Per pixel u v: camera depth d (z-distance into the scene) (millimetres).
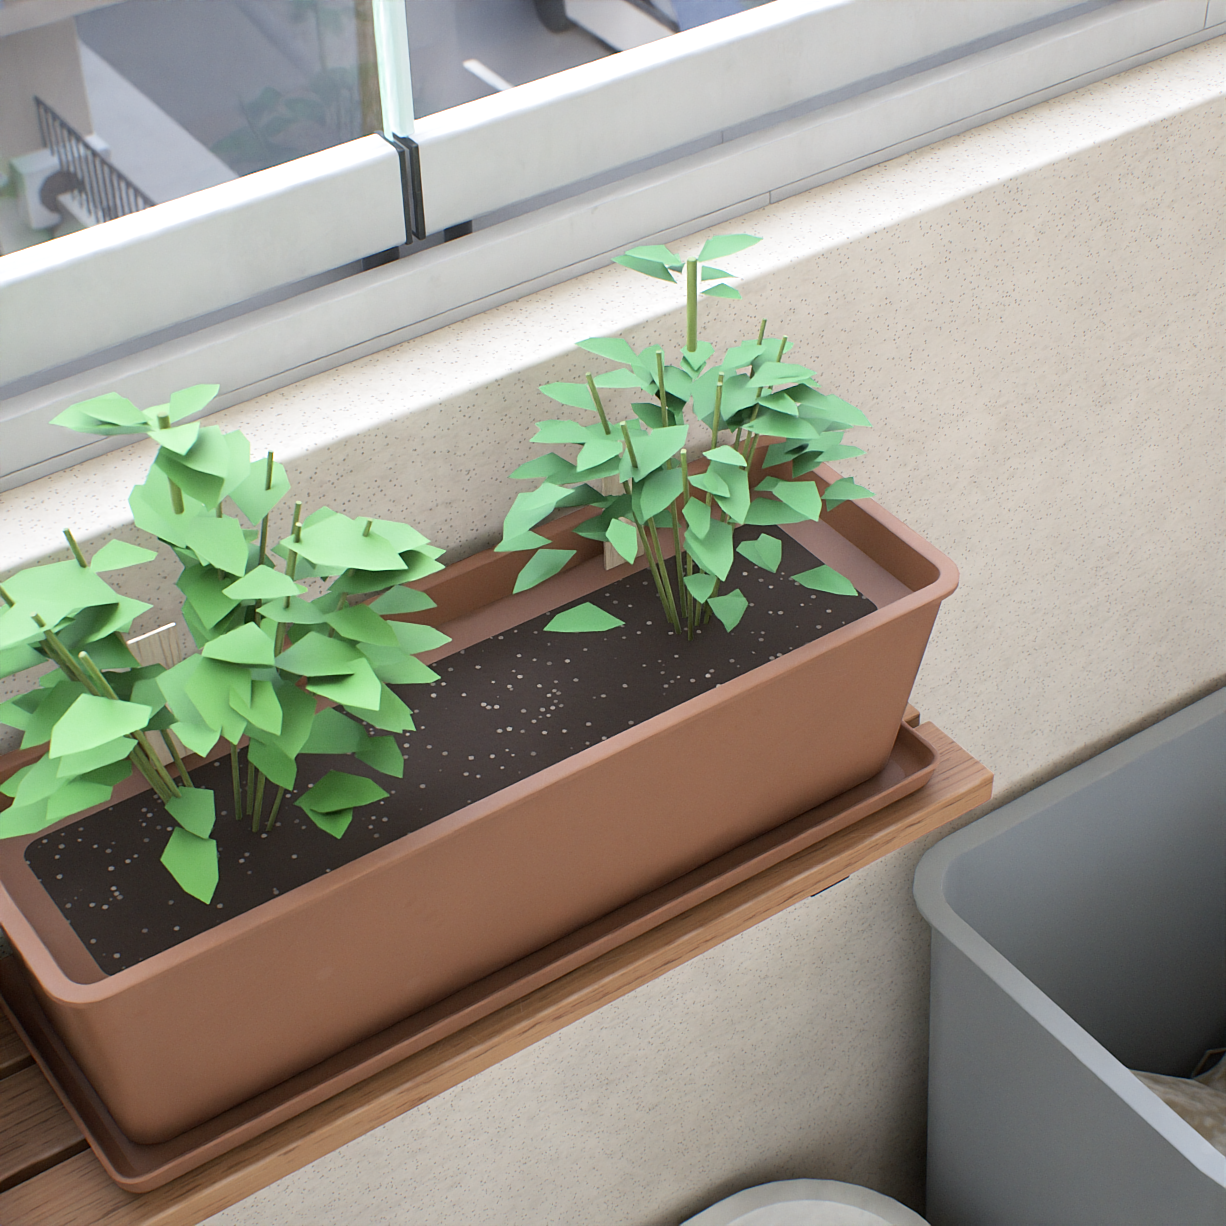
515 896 1032
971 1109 1501
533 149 1098
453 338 1095
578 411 1112
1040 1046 1393
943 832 1495
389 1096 1022
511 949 1058
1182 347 1367
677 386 1067
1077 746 1534
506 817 988
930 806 1151
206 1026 957
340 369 1077
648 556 1081
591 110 1106
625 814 1042
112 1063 939
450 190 1082
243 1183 995
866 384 1222
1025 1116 1444
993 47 1235
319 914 953
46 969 908
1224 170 1302
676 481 1011
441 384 1066
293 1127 1009
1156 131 1250
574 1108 1418
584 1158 1453
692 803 1070
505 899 1029
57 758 912
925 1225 1526
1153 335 1345
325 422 1045
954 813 1165
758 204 1178
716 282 1128
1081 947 1605
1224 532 1500
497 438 1091
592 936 1086
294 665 908
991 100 1236
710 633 1096
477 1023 1051
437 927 1011
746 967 1445
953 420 1280
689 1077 1474
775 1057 1520
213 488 850
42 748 1005
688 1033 1447
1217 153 1291
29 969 990
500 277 1106
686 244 1156
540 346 1088
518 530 1012
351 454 1045
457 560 1118
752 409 1053
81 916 966
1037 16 1247
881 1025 1577
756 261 1142
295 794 1019
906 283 1199
